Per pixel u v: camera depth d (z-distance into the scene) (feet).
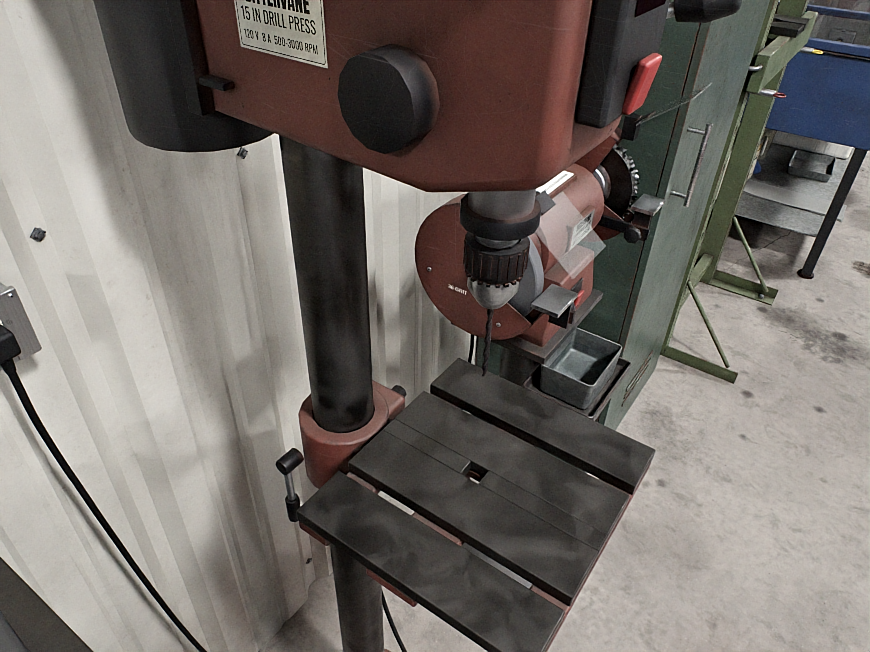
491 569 1.973
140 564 3.447
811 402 7.281
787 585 5.462
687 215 5.393
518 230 1.581
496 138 1.316
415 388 5.495
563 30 1.138
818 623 5.201
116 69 1.909
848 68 7.873
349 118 1.400
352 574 3.097
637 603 5.294
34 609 2.100
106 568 3.251
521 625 1.835
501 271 1.667
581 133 1.343
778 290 9.112
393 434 2.407
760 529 5.904
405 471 2.268
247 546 4.233
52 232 2.458
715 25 3.854
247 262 3.280
